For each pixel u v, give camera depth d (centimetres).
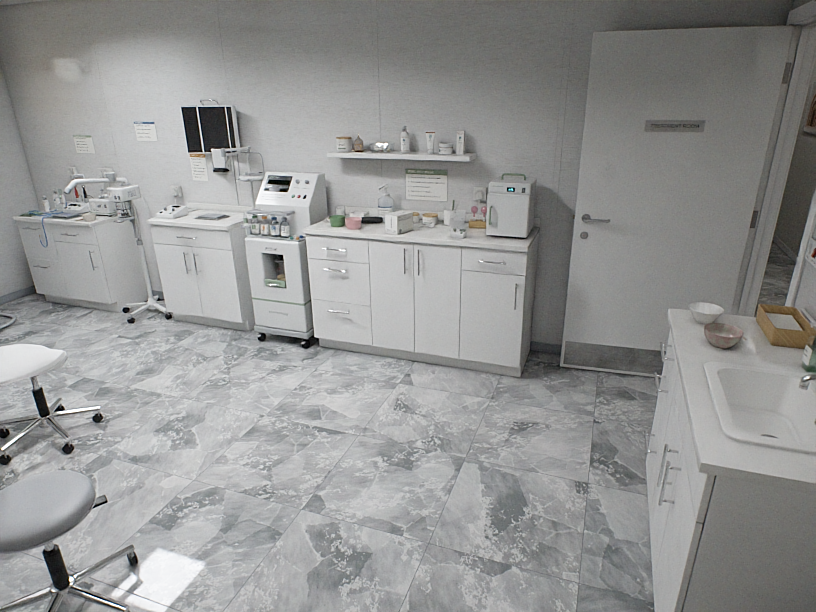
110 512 241.0
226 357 383.3
